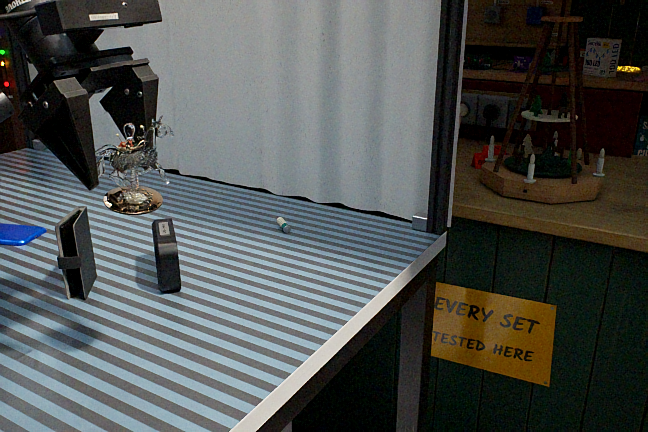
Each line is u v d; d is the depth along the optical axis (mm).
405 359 1213
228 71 1314
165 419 650
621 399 1257
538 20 3090
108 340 794
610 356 1240
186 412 660
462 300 1375
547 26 1256
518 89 1701
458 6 975
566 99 1335
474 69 2940
